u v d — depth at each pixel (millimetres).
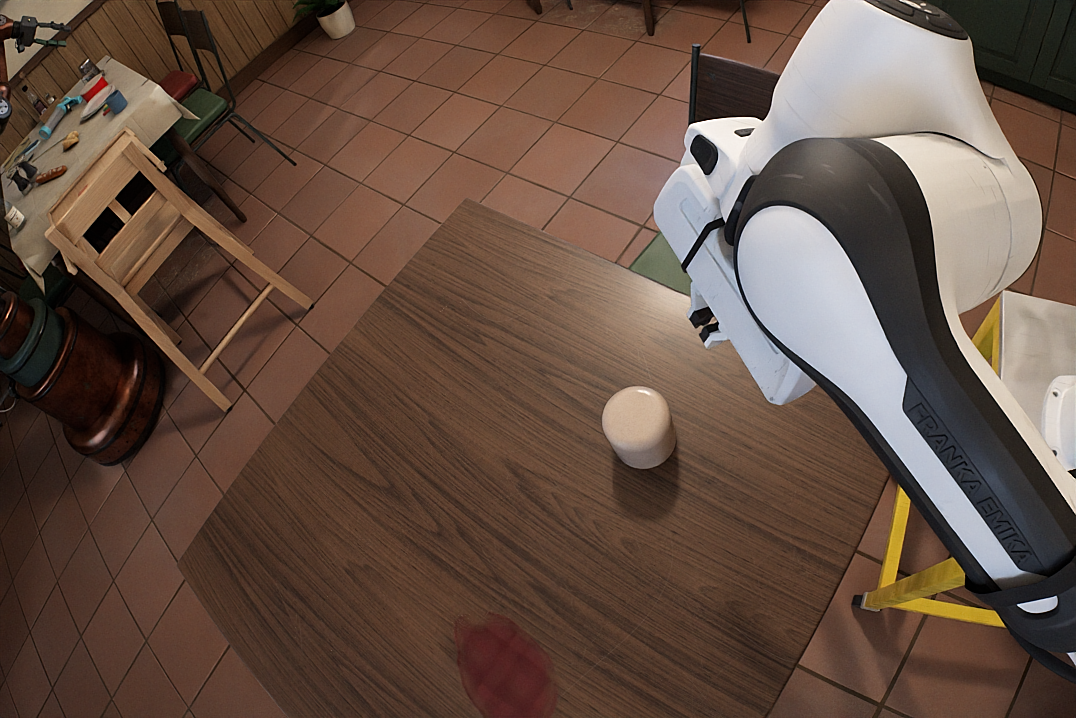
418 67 2675
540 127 2250
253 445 1617
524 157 2162
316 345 1805
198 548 687
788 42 2368
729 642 570
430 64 2670
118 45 2178
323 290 1941
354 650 598
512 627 605
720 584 608
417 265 933
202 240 2231
